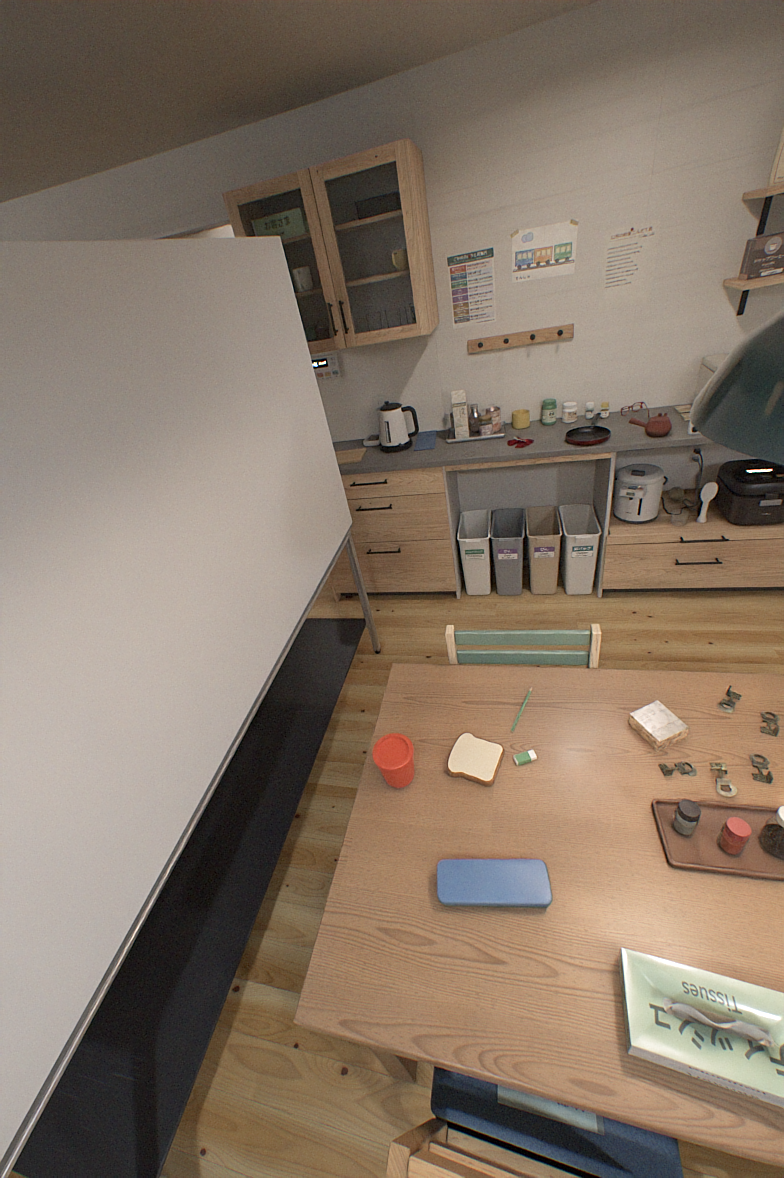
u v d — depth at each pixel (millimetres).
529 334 2241
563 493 2684
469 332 2304
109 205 2311
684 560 2304
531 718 1201
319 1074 1249
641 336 2164
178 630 1022
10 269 700
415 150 1812
